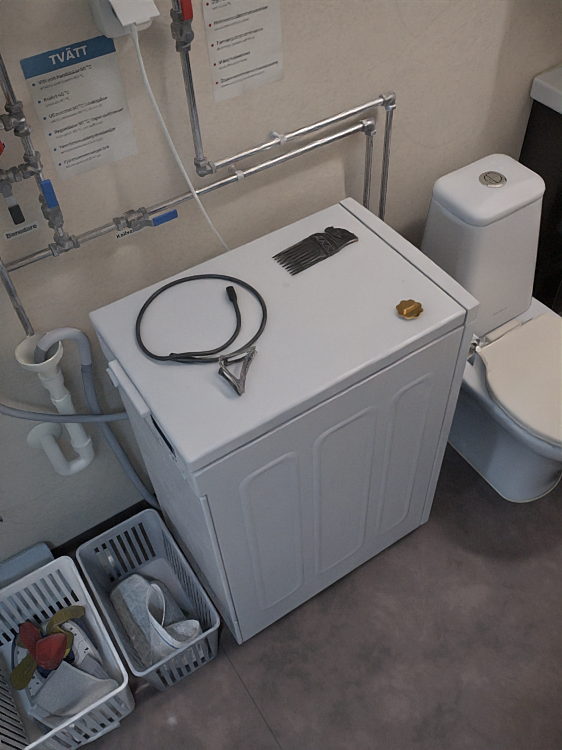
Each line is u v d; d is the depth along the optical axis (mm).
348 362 1184
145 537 1925
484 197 1557
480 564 1839
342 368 1176
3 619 1777
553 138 1754
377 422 1341
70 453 1636
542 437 1582
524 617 1744
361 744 1573
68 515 1784
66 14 1016
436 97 1559
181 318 1268
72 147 1152
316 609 1777
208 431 1102
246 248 1389
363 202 1605
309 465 1297
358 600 1788
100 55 1081
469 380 1731
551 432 1570
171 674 1683
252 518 1303
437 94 1555
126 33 1046
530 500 1953
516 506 1945
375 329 1232
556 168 1788
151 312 1281
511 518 1922
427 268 1332
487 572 1824
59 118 1108
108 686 1586
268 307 1278
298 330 1237
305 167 1473
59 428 1551
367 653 1702
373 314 1256
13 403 1438
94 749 1586
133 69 1126
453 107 1612
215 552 1312
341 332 1230
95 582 1679
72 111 1113
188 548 1697
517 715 1600
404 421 1405
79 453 1565
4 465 1539
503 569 1828
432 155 1680
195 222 1401
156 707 1639
